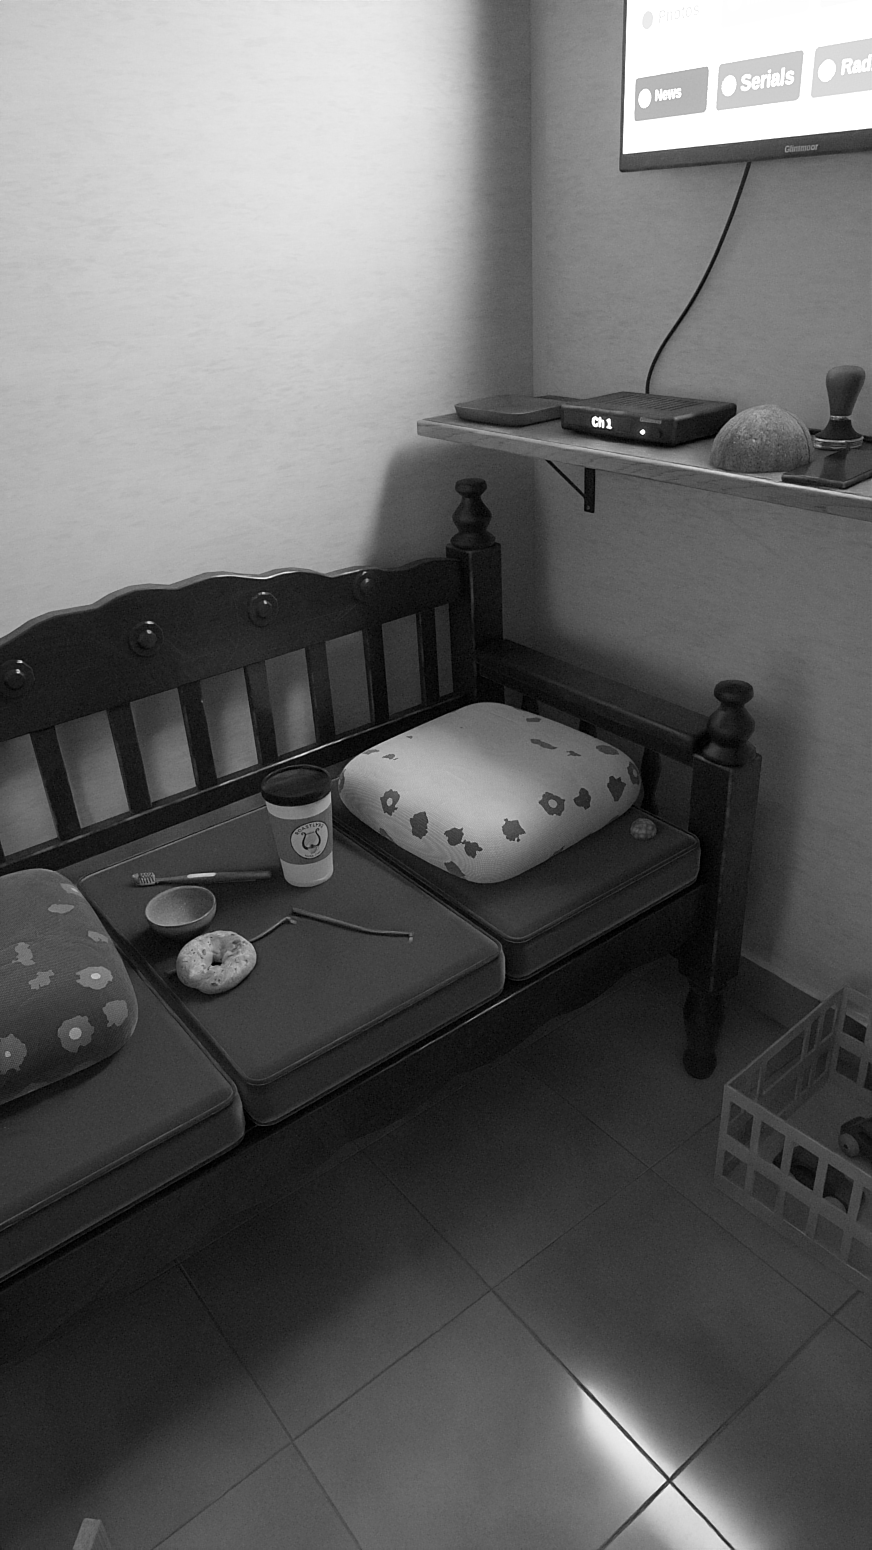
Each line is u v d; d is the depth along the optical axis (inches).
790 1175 57.97
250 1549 44.33
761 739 63.88
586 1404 48.92
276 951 50.43
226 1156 43.27
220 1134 42.44
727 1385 49.34
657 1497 45.25
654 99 52.32
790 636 59.64
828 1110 63.50
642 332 60.71
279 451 59.60
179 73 49.44
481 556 66.63
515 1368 50.62
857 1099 64.14
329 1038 45.06
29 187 47.31
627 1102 65.15
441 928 51.34
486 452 68.79
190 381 55.00
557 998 53.59
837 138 45.91
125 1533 45.14
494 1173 60.91
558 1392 49.48
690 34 49.66
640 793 74.33
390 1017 46.52
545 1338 51.87
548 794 54.83
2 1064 40.80
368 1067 46.79
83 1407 50.08
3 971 43.56
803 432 46.19
